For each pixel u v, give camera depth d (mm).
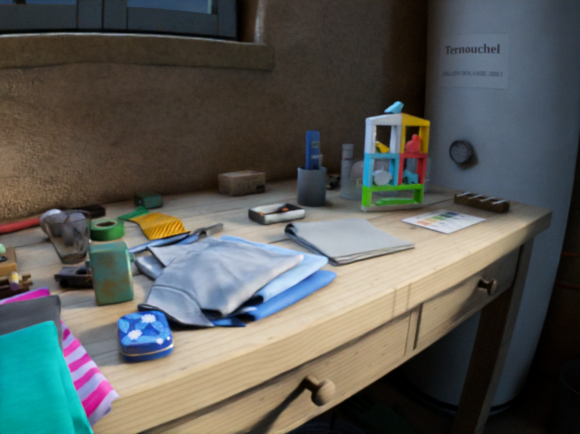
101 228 594
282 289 406
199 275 434
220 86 970
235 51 956
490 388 918
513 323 895
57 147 761
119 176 853
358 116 1291
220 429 375
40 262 500
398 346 555
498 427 1261
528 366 1308
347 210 797
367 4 1210
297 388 434
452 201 894
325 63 1150
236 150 1045
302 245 589
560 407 1134
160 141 902
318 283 439
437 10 1155
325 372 459
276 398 416
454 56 1115
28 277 419
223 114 995
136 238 611
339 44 1167
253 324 373
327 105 1200
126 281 400
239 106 1019
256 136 1071
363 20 1217
